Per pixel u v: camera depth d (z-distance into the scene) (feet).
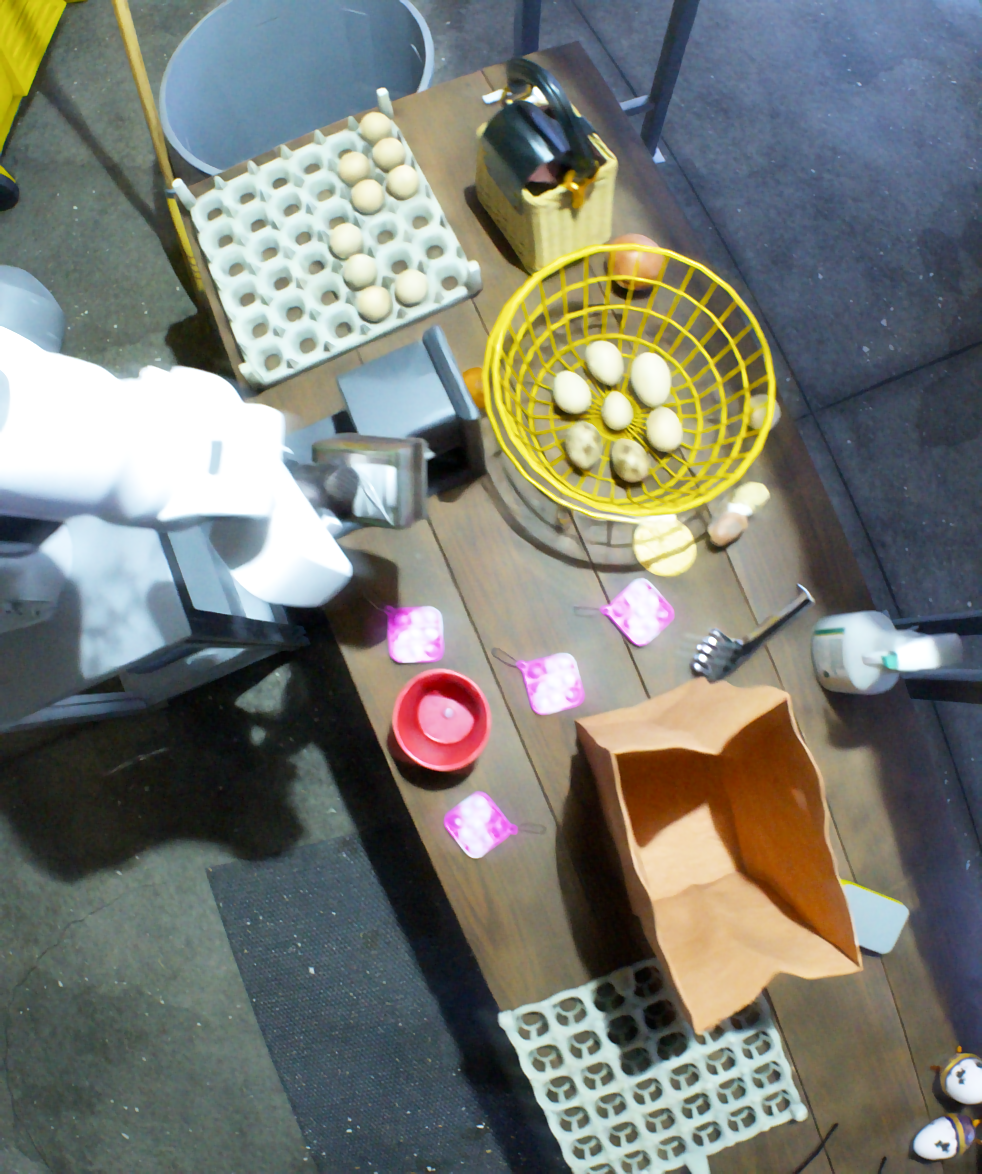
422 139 3.525
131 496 1.463
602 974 3.182
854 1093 3.091
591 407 3.391
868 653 2.595
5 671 3.471
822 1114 3.086
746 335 3.407
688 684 3.251
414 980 5.578
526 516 3.357
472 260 3.462
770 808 2.597
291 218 3.426
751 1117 3.098
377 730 3.293
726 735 2.179
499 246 3.465
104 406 1.332
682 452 3.369
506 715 3.288
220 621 3.940
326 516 2.047
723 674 3.191
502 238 3.469
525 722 3.284
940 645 2.362
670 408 3.385
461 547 3.351
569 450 3.258
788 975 3.158
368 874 5.657
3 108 5.533
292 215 3.428
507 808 3.254
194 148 4.645
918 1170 3.033
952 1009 3.114
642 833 3.228
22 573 3.194
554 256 3.259
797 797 2.291
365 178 3.388
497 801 3.258
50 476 1.264
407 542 3.358
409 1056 5.522
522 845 3.239
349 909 5.636
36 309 1.481
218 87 4.793
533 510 3.358
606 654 3.301
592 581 3.328
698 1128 3.101
